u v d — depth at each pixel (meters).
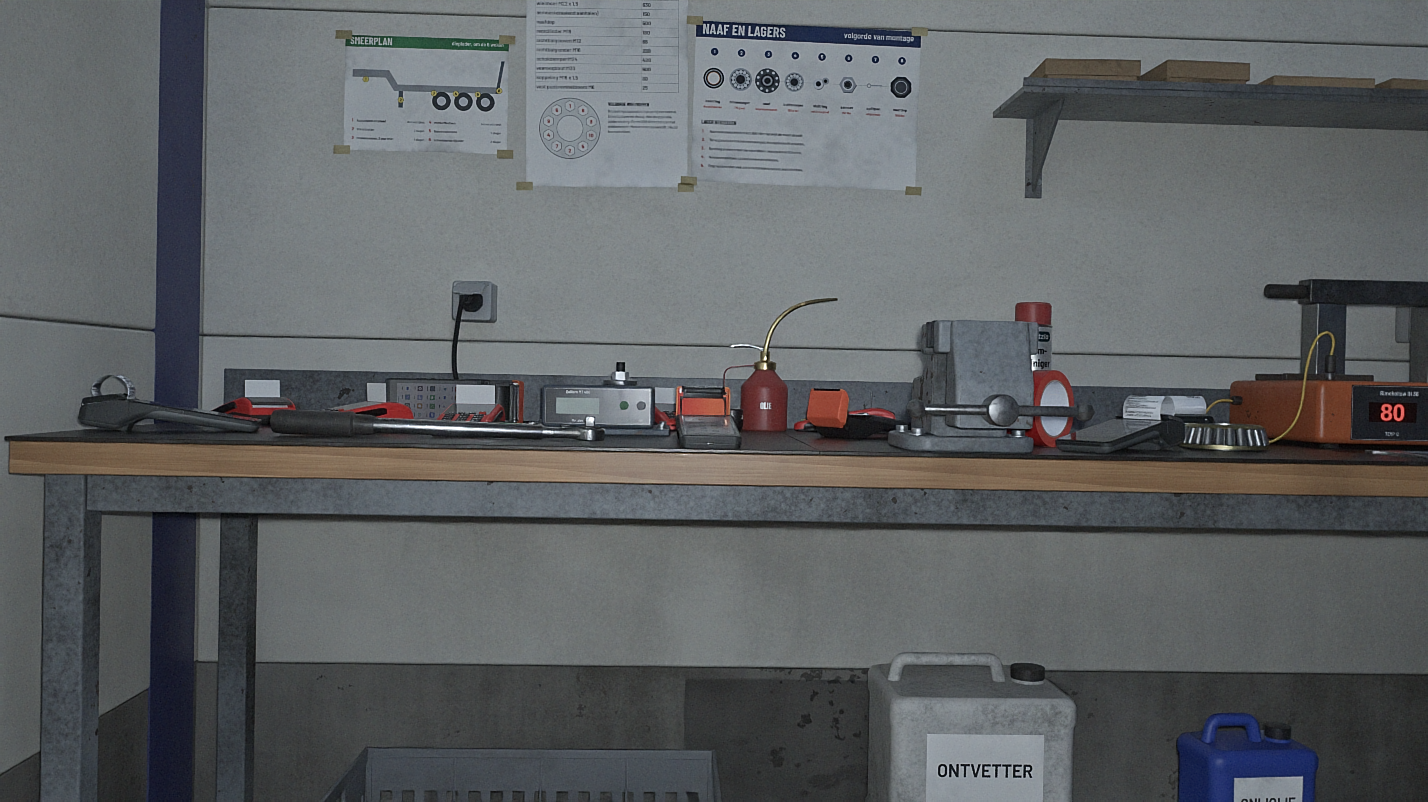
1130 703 2.236
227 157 2.156
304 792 2.174
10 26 1.526
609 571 2.192
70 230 1.687
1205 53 2.229
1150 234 2.227
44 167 1.614
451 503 1.514
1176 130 2.228
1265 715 2.247
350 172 2.165
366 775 2.007
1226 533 2.239
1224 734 1.936
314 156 2.162
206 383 2.158
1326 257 2.242
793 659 2.207
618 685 2.196
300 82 2.160
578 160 2.181
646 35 2.184
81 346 1.724
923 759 1.795
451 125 2.171
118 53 1.820
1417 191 2.248
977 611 2.221
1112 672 2.235
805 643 2.208
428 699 2.182
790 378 2.202
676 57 2.187
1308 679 2.250
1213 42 2.229
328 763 2.176
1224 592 2.240
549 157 2.179
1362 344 2.246
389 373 2.150
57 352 1.658
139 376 1.913
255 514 2.103
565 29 2.178
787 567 2.205
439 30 2.170
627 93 2.184
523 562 2.185
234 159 2.157
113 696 1.846
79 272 1.714
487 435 1.599
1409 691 2.258
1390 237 2.246
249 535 2.075
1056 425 1.720
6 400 1.534
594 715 2.195
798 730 2.217
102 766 1.818
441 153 2.172
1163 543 2.234
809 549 2.207
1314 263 2.241
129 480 1.497
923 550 2.215
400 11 2.170
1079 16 2.218
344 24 2.162
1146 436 1.602
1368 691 2.255
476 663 2.184
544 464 1.472
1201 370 2.234
